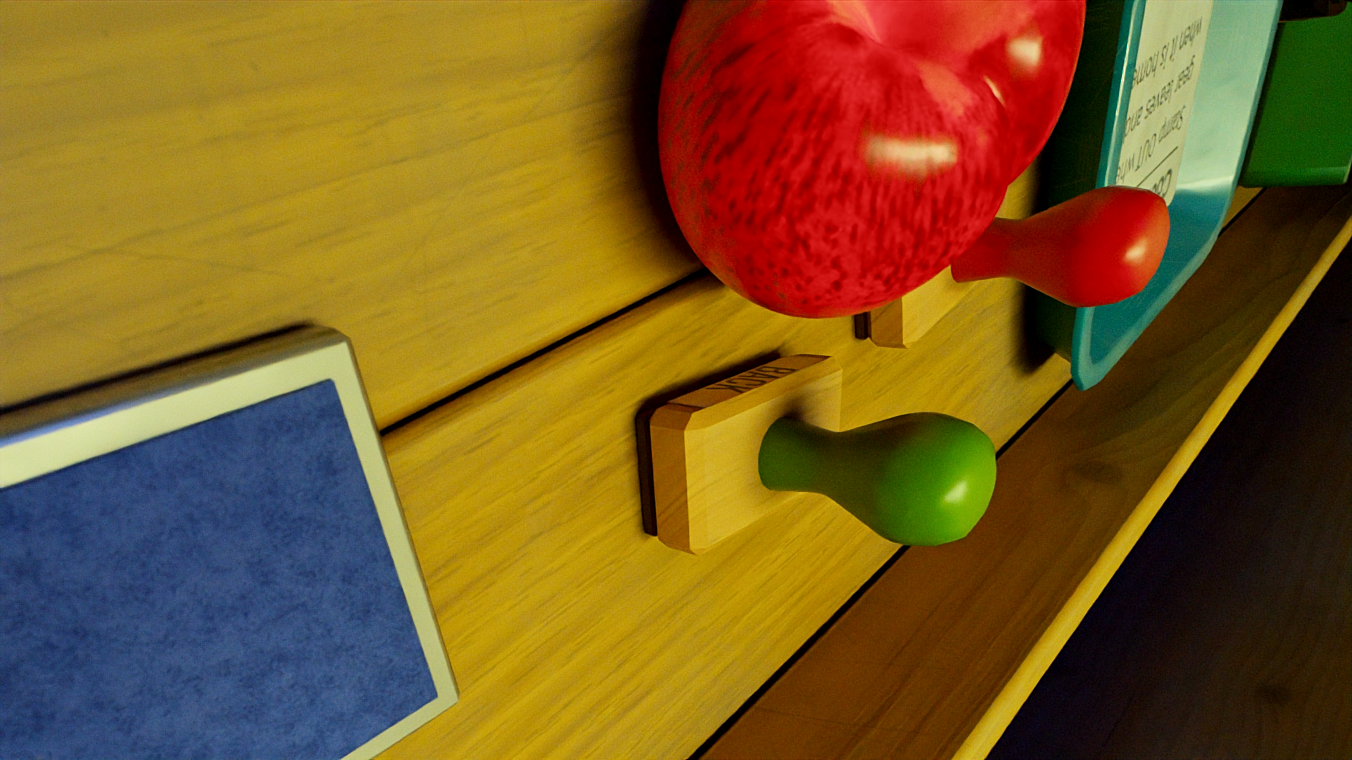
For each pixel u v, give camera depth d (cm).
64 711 10.3
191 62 10.0
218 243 10.9
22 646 9.7
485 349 14.6
